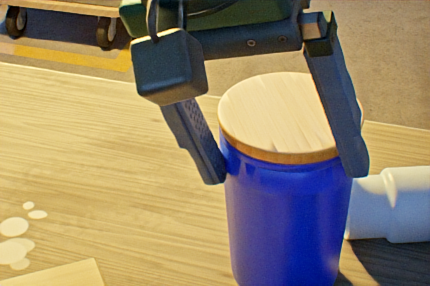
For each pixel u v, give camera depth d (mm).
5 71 837
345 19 2526
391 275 603
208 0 407
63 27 2550
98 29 2395
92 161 719
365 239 632
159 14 382
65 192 688
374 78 2270
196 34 439
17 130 758
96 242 640
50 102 791
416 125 2097
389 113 2141
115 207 671
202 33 437
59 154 728
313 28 431
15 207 675
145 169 707
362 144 497
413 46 2391
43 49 2452
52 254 632
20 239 646
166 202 674
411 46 2391
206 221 654
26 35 2520
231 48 440
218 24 430
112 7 2348
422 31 2454
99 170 709
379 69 2304
